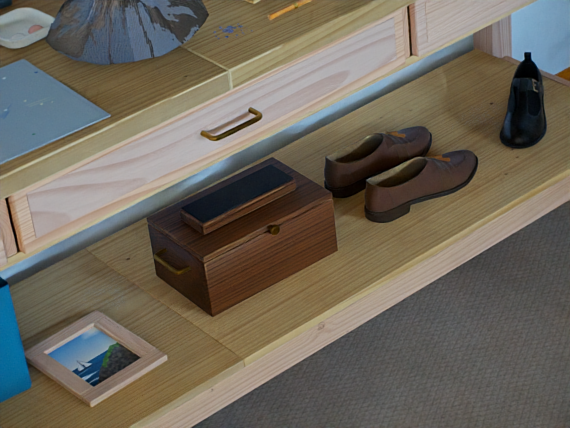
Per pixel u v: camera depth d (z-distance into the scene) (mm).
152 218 3027
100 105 2429
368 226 3174
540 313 3382
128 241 3213
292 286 3030
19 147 2340
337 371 3286
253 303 2997
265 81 2577
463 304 3434
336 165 3231
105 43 2502
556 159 3312
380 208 3160
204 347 2899
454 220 3162
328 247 3093
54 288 3102
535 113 3453
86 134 2359
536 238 3612
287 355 2930
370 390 3225
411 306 3446
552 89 3555
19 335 2791
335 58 2660
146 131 2458
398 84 3695
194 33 2537
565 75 4063
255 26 2601
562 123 3430
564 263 3522
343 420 3157
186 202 3062
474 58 3711
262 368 2899
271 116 2614
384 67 2746
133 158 2459
